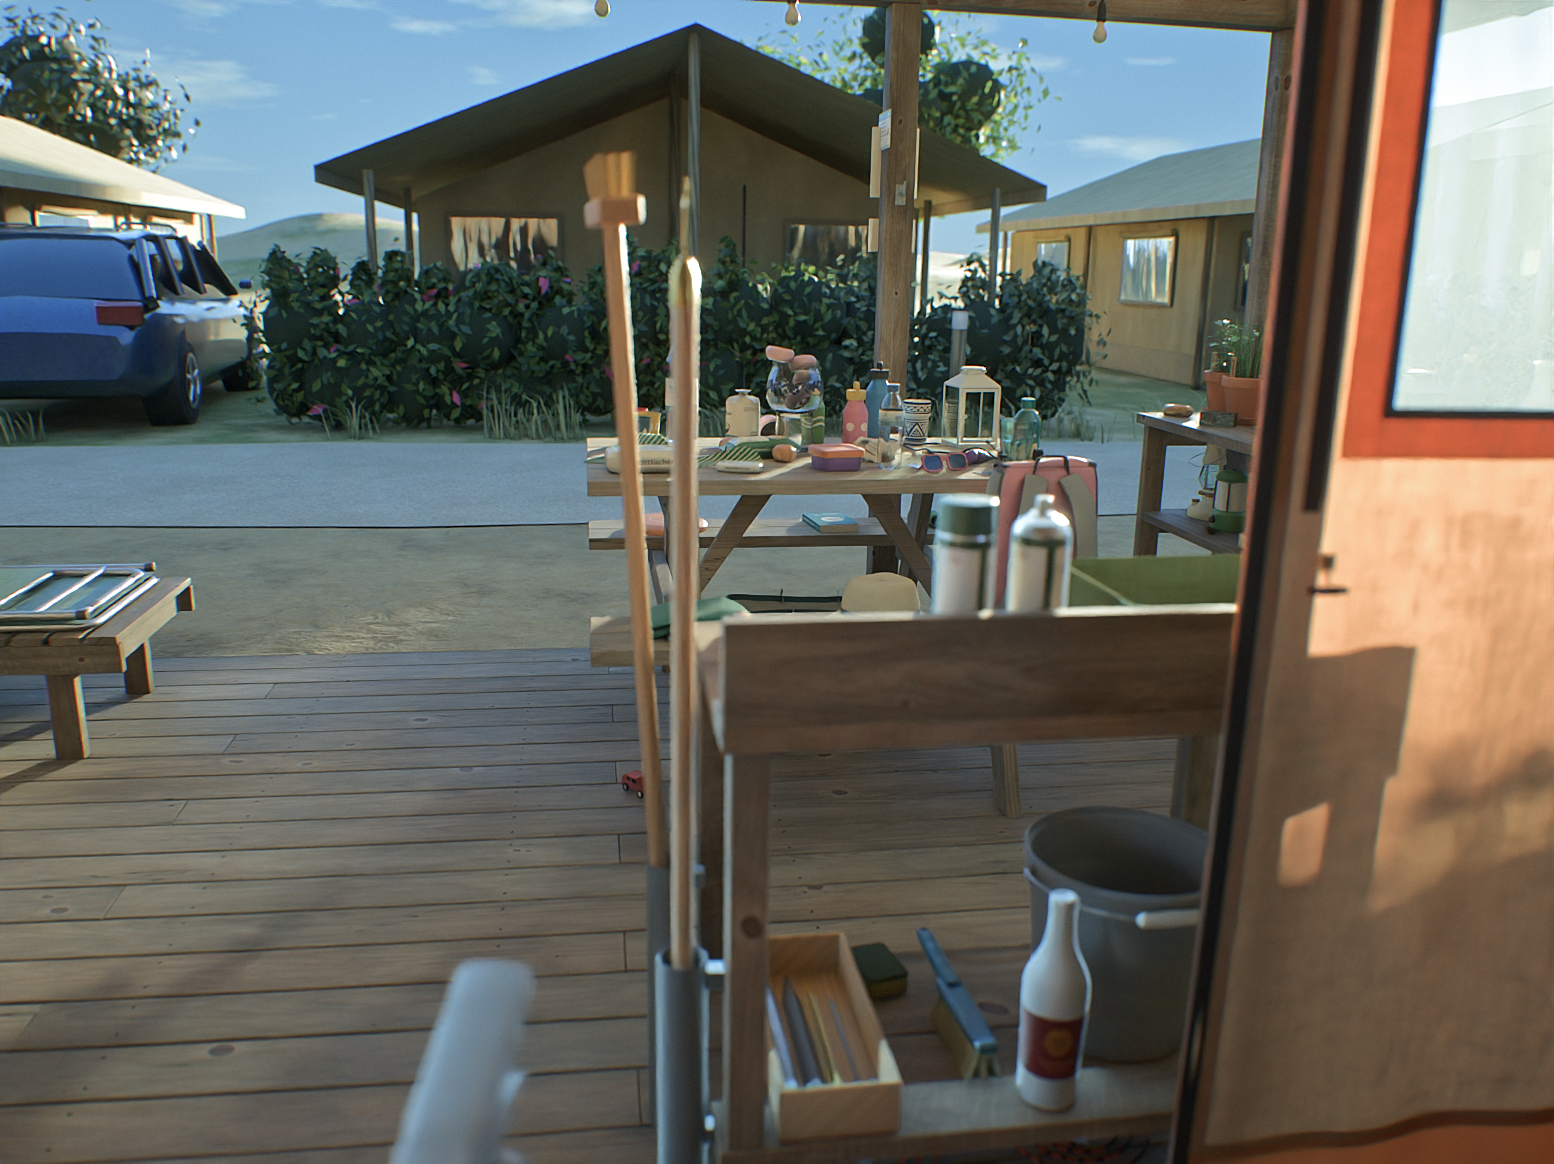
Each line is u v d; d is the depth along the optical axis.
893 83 3.668
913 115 3.700
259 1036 1.978
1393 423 1.236
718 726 1.352
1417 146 1.164
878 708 1.337
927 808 2.891
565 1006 2.085
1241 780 1.314
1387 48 1.138
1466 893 1.412
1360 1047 1.429
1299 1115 1.449
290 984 2.125
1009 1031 1.703
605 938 2.302
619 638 2.627
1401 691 1.324
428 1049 1.958
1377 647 1.308
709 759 1.720
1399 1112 1.471
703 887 1.700
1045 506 1.379
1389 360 1.216
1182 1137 1.397
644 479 2.799
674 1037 1.450
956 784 3.031
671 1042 1.454
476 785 2.968
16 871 2.486
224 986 2.112
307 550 5.363
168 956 2.198
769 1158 1.466
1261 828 1.331
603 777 3.032
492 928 2.326
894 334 3.859
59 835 2.648
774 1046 1.548
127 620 3.101
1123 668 1.370
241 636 4.114
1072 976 1.498
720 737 1.333
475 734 3.289
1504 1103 1.491
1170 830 1.769
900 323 3.853
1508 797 1.385
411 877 2.513
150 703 3.460
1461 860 1.393
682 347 1.224
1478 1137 1.504
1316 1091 1.442
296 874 2.512
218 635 4.116
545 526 5.940
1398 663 1.317
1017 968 1.861
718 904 1.779
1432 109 1.157
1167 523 3.791
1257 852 1.339
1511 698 1.348
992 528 1.355
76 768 3.004
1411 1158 1.500
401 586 4.787
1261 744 1.306
